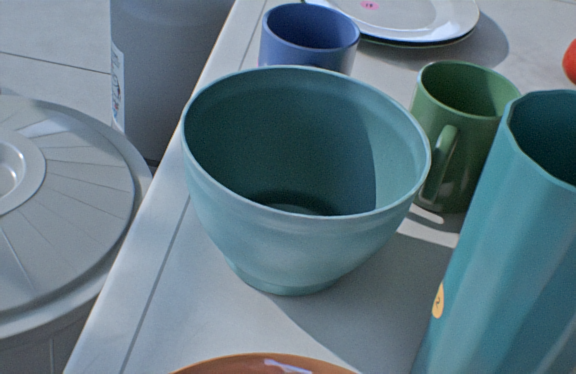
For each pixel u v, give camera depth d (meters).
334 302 0.511
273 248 0.438
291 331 0.487
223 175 0.542
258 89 0.534
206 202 0.447
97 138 1.019
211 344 0.470
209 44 1.118
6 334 0.771
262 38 0.605
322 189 0.566
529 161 0.321
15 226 0.840
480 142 0.552
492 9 0.913
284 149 0.564
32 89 1.914
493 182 0.347
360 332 0.494
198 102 0.494
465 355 0.394
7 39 2.078
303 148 0.565
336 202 0.560
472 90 0.609
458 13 0.841
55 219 0.865
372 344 0.488
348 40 0.633
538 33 0.880
